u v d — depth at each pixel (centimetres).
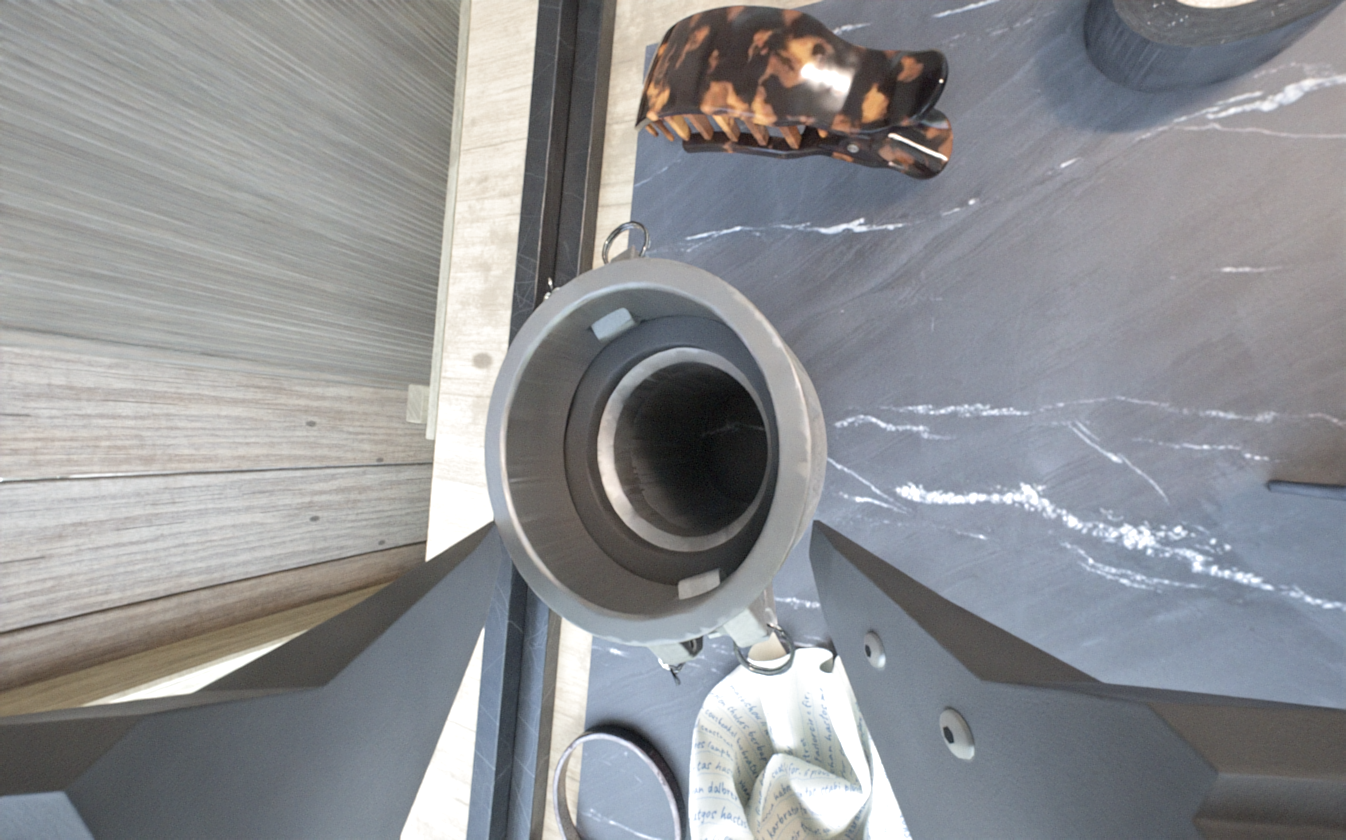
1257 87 14.8
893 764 9.1
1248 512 14.6
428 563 10.1
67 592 54.7
